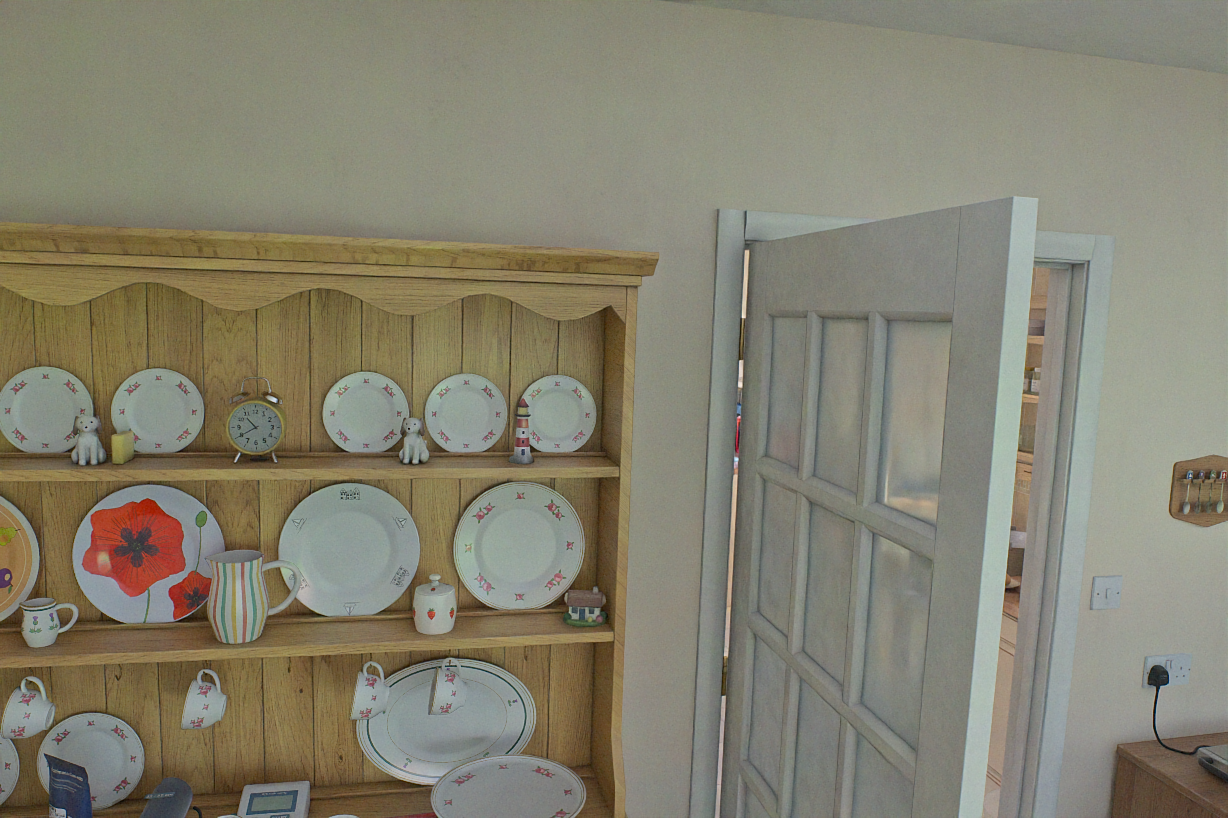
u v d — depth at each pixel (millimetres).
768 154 1844
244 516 1665
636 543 1885
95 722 1638
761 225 1842
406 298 1515
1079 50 1953
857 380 1429
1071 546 2122
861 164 1893
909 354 1278
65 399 1563
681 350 1854
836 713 1488
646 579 1900
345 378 1664
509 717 1806
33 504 1580
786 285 1666
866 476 1368
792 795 1656
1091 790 2245
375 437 1683
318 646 1558
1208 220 2111
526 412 1645
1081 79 1987
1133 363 2112
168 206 1603
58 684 1627
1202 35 1810
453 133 1699
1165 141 2057
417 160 1690
